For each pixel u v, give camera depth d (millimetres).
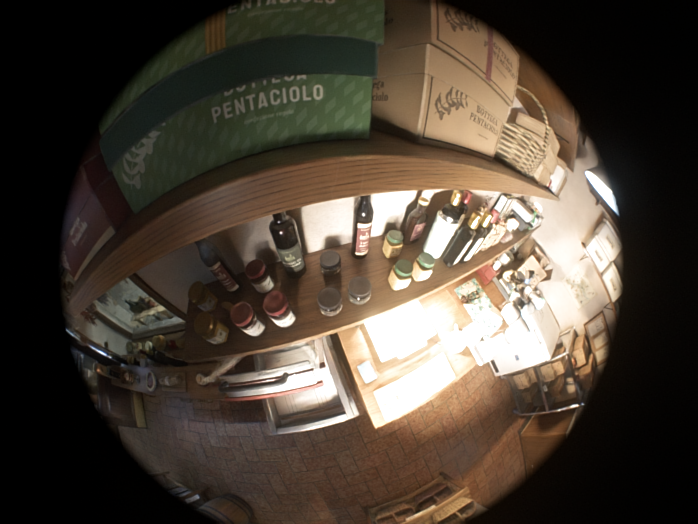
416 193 498
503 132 151
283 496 482
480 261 527
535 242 962
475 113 99
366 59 55
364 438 1007
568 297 565
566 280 597
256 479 581
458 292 955
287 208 91
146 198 70
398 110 121
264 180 73
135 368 478
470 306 886
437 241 479
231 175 71
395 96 112
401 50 61
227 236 387
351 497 531
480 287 970
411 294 451
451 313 869
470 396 1116
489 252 560
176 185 81
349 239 568
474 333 588
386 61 84
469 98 83
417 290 458
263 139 90
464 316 849
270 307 328
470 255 483
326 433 1045
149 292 347
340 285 472
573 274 504
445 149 131
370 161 84
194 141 66
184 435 671
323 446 954
